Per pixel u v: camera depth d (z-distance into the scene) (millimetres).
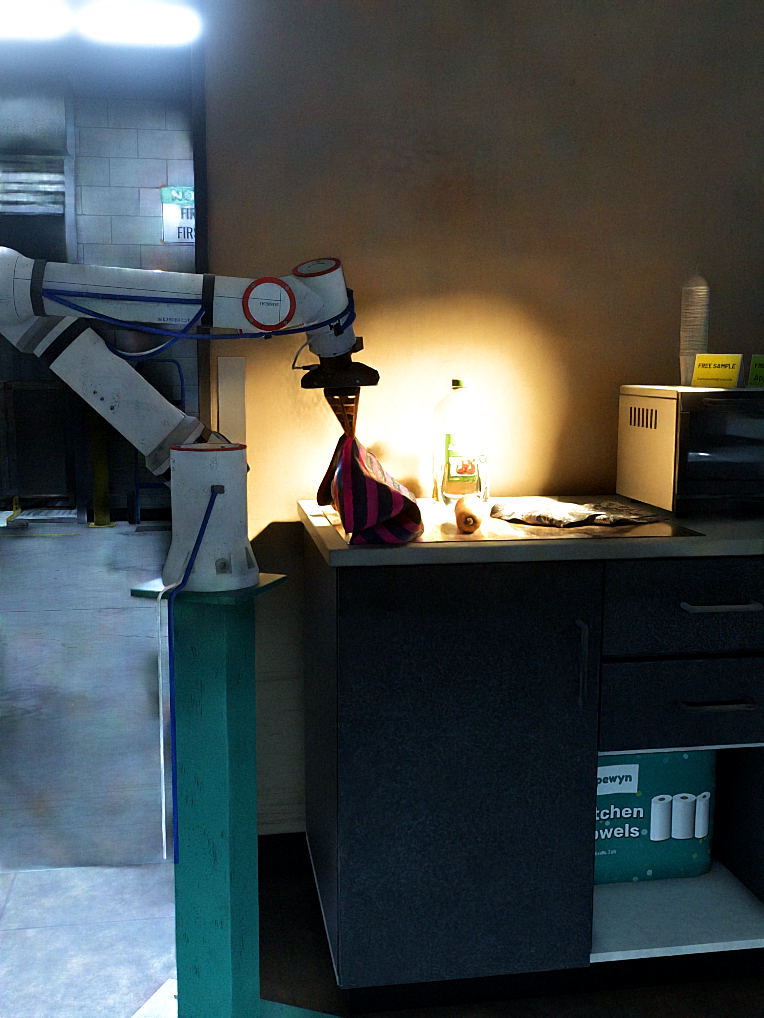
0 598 5508
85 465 8023
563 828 1949
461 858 1925
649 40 2440
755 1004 2059
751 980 2138
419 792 1895
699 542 1913
